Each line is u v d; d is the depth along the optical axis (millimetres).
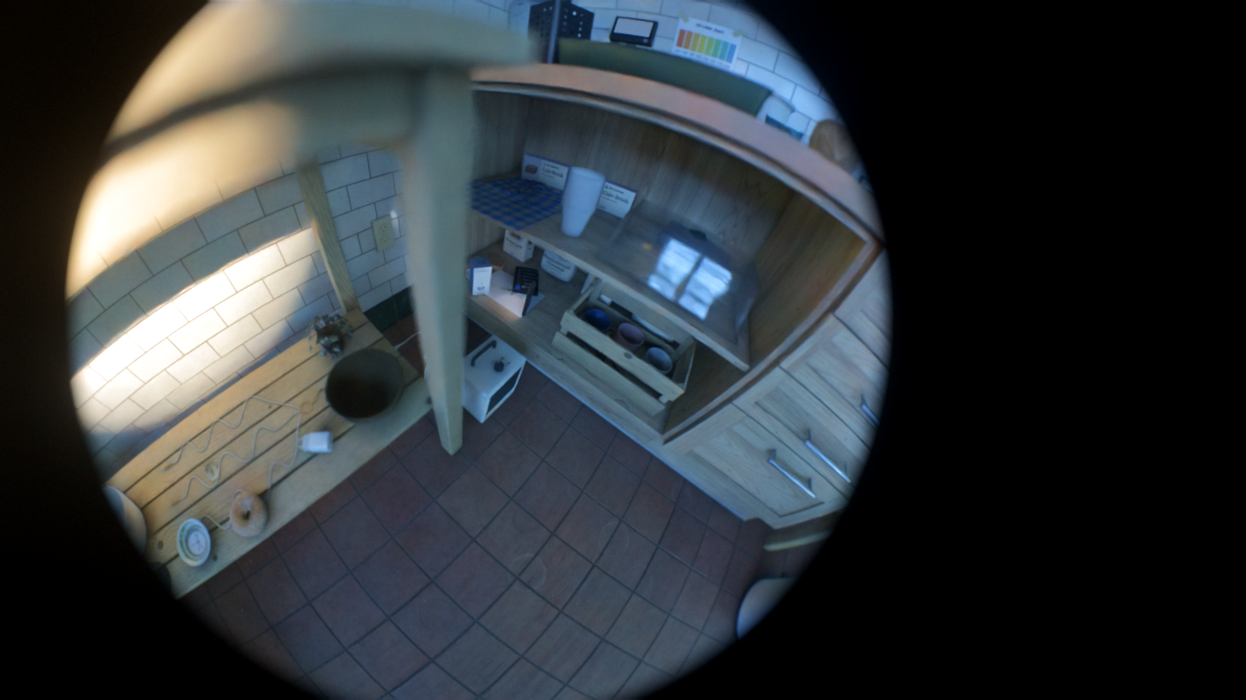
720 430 460
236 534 296
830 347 230
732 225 617
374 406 524
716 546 494
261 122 89
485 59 117
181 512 282
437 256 234
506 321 909
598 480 693
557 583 492
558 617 425
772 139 187
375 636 366
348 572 477
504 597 469
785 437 332
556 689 276
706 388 539
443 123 157
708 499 610
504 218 703
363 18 65
